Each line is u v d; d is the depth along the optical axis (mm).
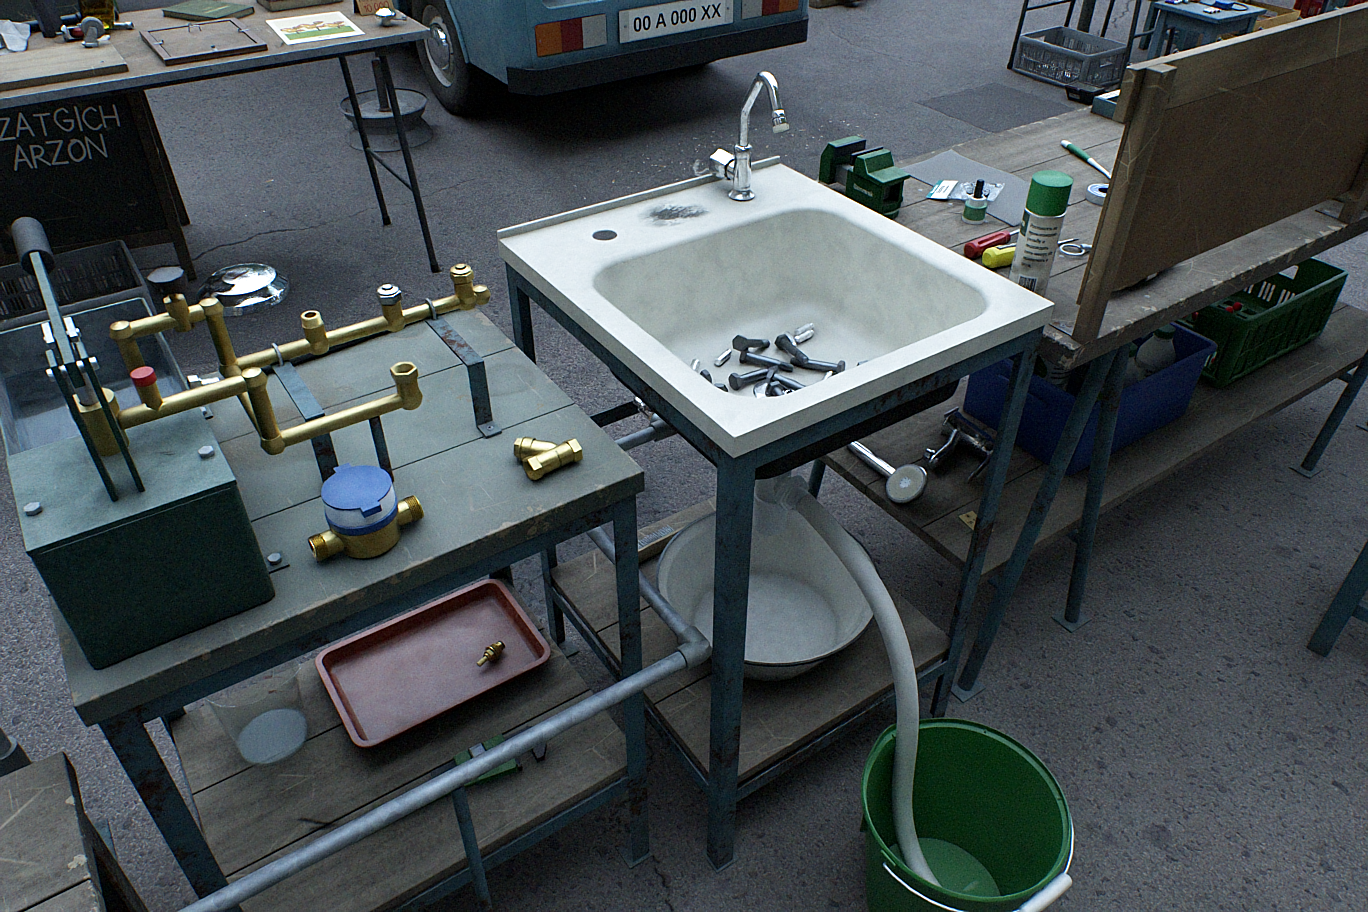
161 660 877
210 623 908
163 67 2360
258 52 2459
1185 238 1352
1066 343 1305
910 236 1397
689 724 1512
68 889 797
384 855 1299
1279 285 2329
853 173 1605
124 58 2416
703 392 1088
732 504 1087
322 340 1110
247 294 2905
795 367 1430
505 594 1630
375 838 1318
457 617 1626
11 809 850
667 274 1397
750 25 3998
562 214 1424
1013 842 1475
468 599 1642
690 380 1107
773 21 4051
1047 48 4539
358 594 951
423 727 1458
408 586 982
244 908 1242
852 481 1904
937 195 1669
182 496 829
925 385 1182
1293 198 1478
